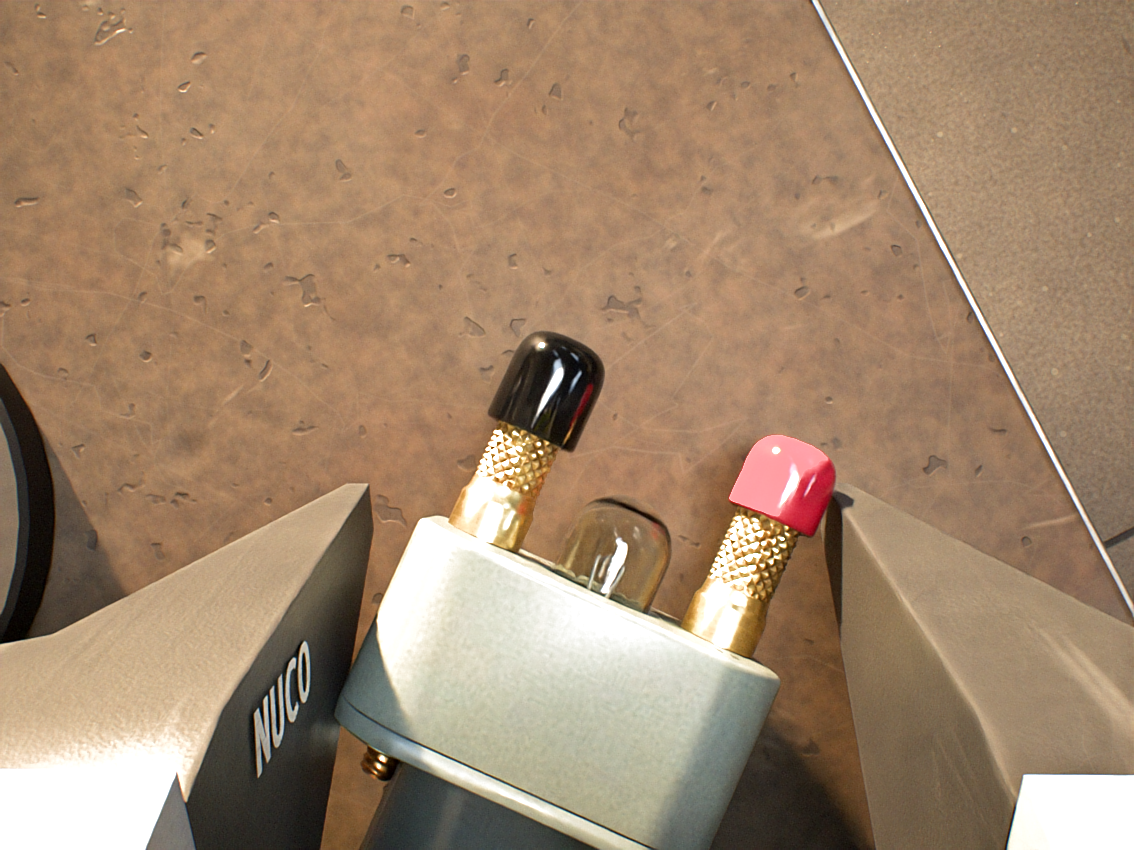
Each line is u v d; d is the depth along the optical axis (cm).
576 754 11.0
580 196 14.2
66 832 6.9
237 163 14.1
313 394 14.0
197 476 13.9
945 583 10.2
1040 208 103.7
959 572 10.5
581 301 14.1
